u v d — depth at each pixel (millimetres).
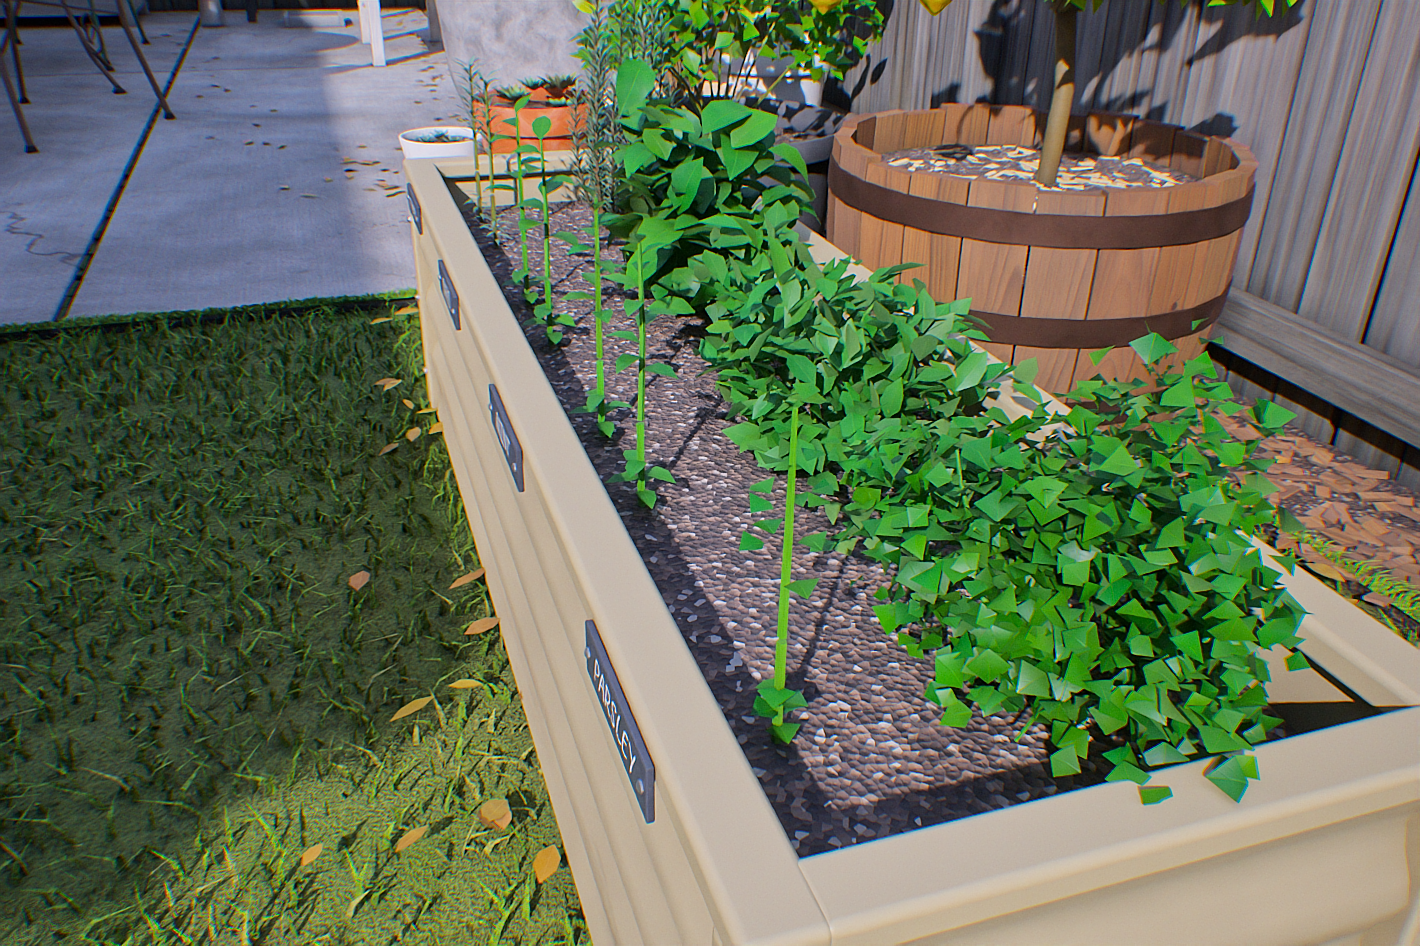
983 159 1627
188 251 2110
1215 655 461
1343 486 1372
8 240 2153
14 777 931
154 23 5005
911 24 2348
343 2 5640
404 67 4040
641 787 476
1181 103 1659
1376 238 1370
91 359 1663
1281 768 463
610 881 700
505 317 910
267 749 959
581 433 857
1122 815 439
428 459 1397
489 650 1091
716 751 467
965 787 532
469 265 1026
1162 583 513
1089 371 1361
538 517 787
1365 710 548
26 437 1456
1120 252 1285
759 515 756
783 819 515
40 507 1317
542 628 816
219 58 4156
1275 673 600
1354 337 1420
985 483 581
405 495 1355
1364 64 1362
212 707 1011
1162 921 483
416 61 4166
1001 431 593
